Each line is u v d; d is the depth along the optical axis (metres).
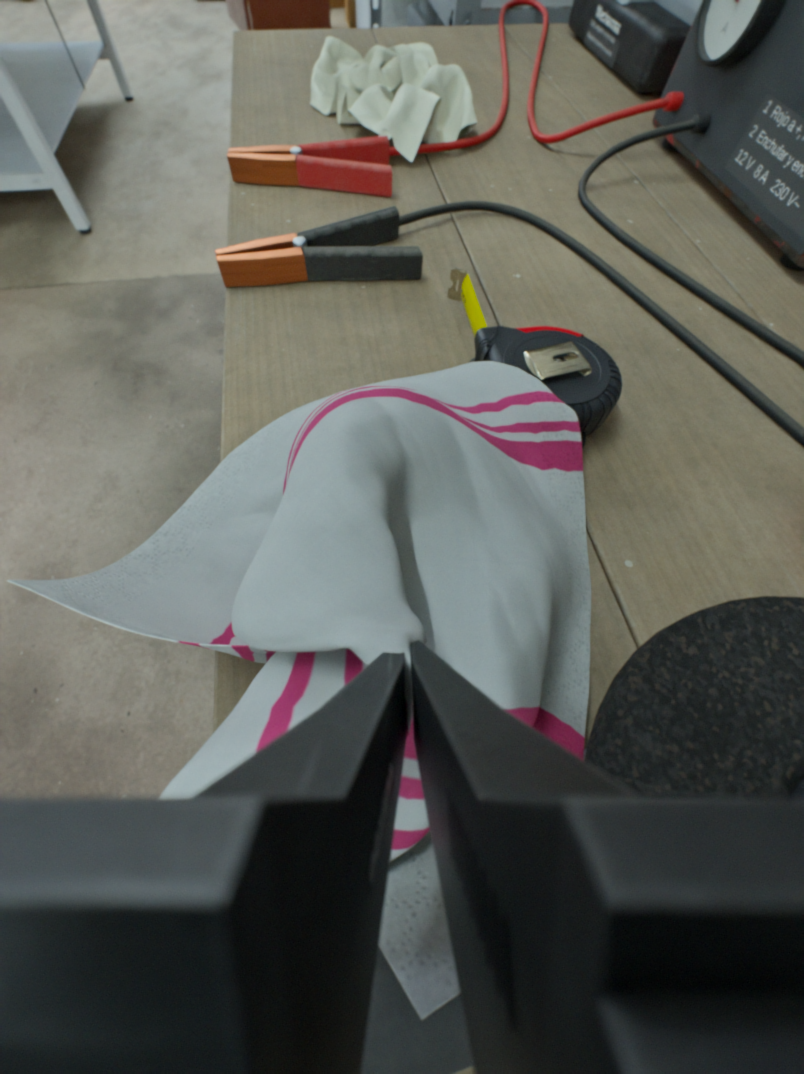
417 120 0.363
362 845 0.052
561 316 0.281
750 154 0.313
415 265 0.286
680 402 0.246
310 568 0.109
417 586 0.139
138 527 1.216
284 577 0.111
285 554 0.116
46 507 1.241
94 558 1.168
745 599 0.107
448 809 0.059
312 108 0.429
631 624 0.184
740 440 0.234
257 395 0.243
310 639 0.099
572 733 0.147
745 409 0.245
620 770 0.089
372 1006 0.093
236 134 0.398
